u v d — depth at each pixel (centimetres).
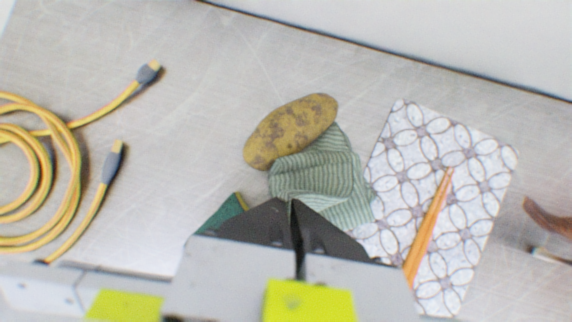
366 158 27.8
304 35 29.1
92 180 27.7
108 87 28.6
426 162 27.5
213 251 10.6
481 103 28.3
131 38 29.1
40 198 27.0
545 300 26.4
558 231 21.2
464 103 28.3
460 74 28.6
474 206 27.0
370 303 10.3
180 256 26.9
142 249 27.0
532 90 29.5
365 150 27.8
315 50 28.9
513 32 22.4
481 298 26.4
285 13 28.6
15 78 28.8
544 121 28.0
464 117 28.1
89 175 27.7
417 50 28.4
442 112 28.2
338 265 11.3
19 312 99.2
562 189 27.4
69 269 9.9
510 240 26.9
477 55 26.5
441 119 27.9
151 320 9.0
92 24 29.3
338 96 28.4
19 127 27.2
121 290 9.7
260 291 9.7
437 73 28.6
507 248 26.9
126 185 27.6
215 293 9.2
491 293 26.5
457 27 23.6
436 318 12.1
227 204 24.8
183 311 8.6
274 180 25.1
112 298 9.3
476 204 27.1
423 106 28.0
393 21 25.2
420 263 25.9
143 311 9.2
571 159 27.7
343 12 25.9
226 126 28.2
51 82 28.7
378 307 10.2
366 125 28.1
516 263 26.7
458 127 27.8
